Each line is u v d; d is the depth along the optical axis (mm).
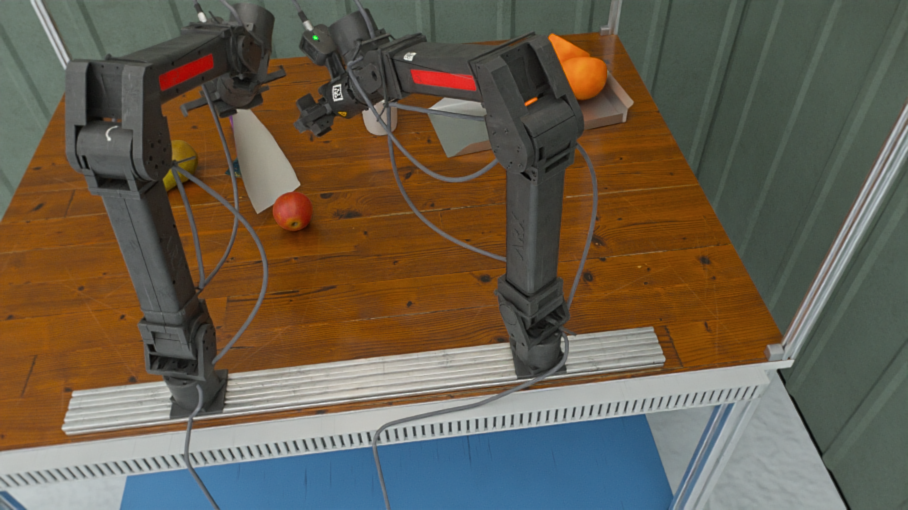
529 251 813
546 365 955
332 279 1126
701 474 1266
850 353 1697
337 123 1423
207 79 844
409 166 1321
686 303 1074
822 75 1701
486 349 1000
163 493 1584
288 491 1580
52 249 1190
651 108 1432
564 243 1170
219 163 1342
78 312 1091
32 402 979
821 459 2032
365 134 1395
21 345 1049
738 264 1127
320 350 1029
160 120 726
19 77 1934
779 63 1890
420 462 1621
